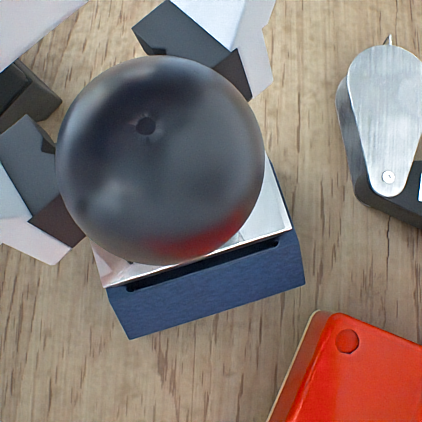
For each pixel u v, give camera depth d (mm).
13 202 73
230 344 173
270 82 88
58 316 175
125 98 57
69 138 59
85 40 192
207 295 155
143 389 171
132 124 55
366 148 164
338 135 185
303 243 179
